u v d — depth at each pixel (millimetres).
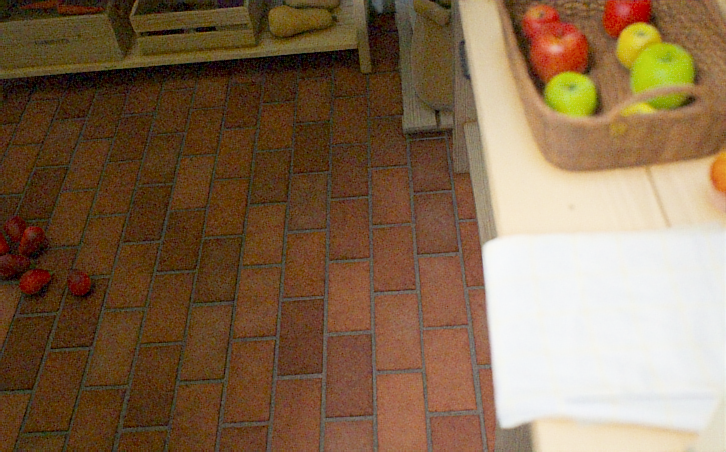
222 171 2304
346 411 1723
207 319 1935
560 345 759
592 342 758
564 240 843
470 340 1819
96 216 2232
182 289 2010
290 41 2516
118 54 2521
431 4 2048
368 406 1726
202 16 2428
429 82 2204
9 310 2021
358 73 2562
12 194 2333
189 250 2100
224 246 2098
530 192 915
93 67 2541
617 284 801
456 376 1755
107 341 1921
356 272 1990
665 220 874
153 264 2079
